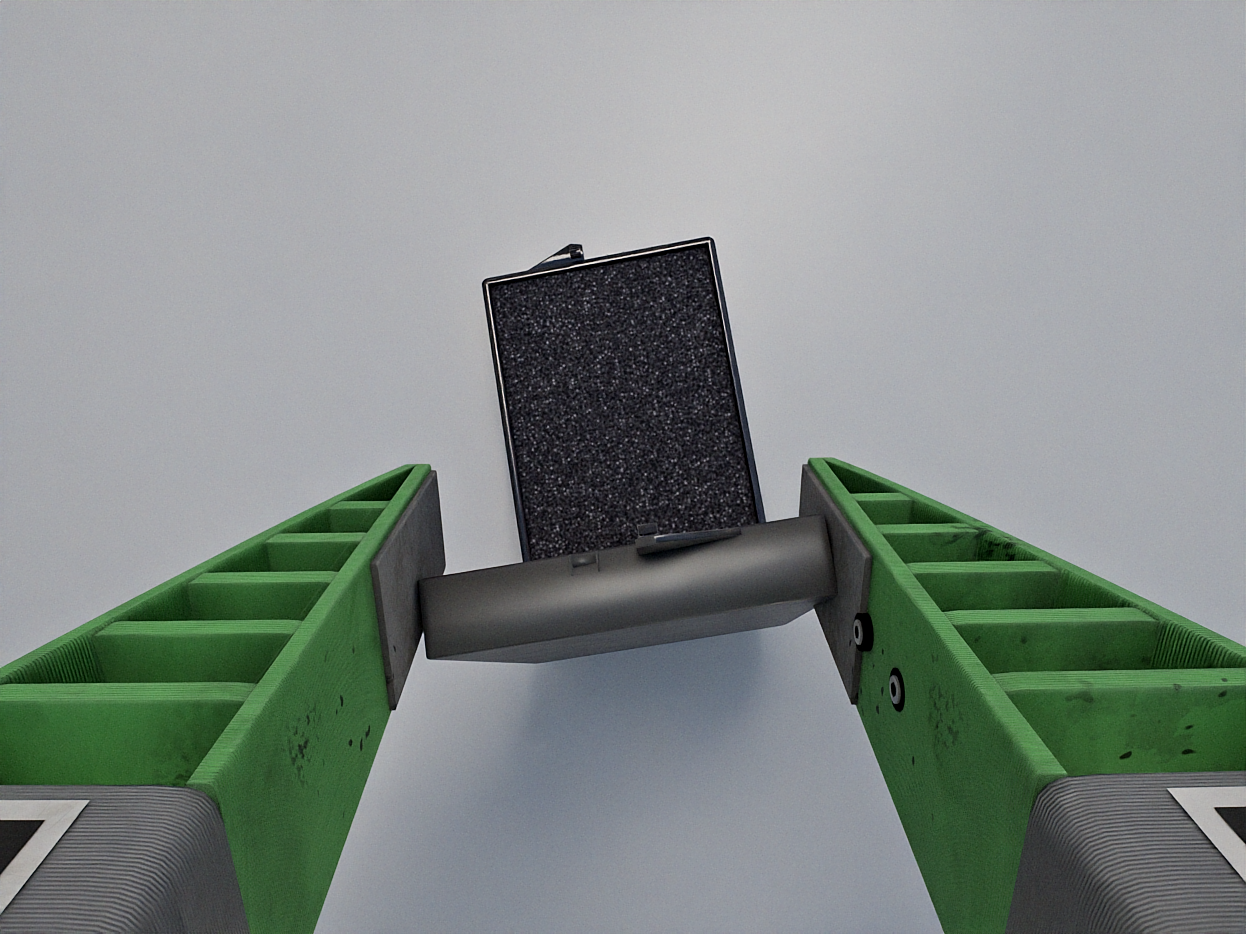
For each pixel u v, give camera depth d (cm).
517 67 25.5
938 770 9.1
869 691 11.6
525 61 25.5
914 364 23.5
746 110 24.7
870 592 11.5
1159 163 23.5
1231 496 22.4
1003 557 11.5
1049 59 24.1
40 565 25.2
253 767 7.7
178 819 6.7
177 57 26.6
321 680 9.5
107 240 26.1
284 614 10.9
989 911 7.8
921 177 24.0
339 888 23.5
